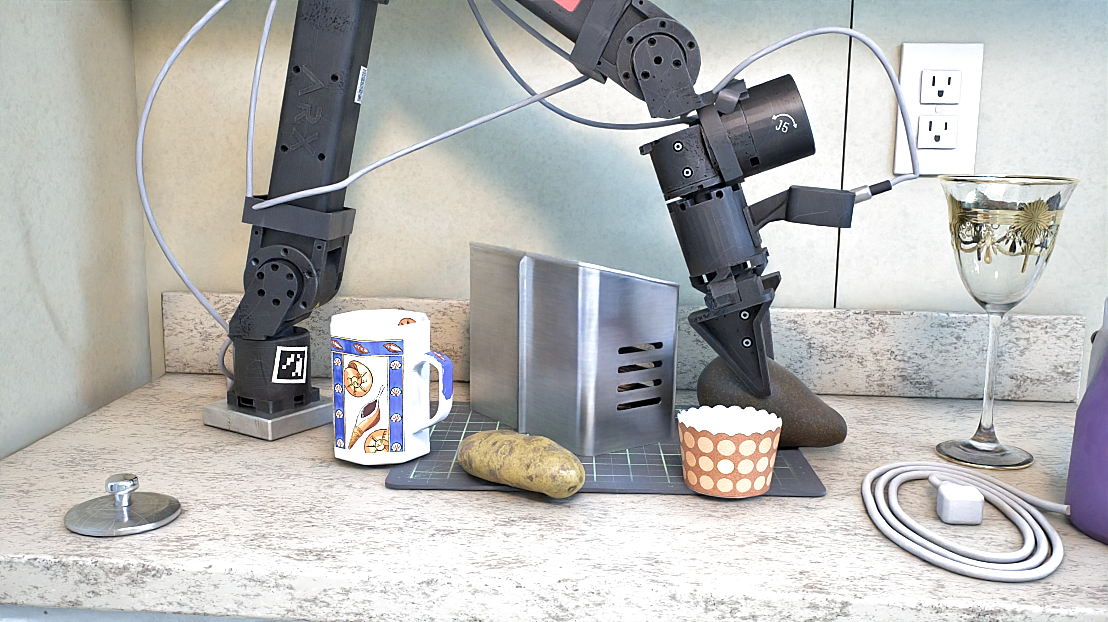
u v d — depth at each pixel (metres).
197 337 1.045
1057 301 0.981
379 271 1.035
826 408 0.812
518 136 1.000
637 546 0.640
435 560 0.616
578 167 1.000
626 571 0.604
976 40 0.948
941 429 0.891
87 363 0.950
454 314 1.017
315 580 0.601
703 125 0.776
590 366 0.785
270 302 0.833
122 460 0.788
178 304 1.041
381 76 1.002
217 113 1.023
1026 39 0.944
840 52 0.961
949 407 0.960
